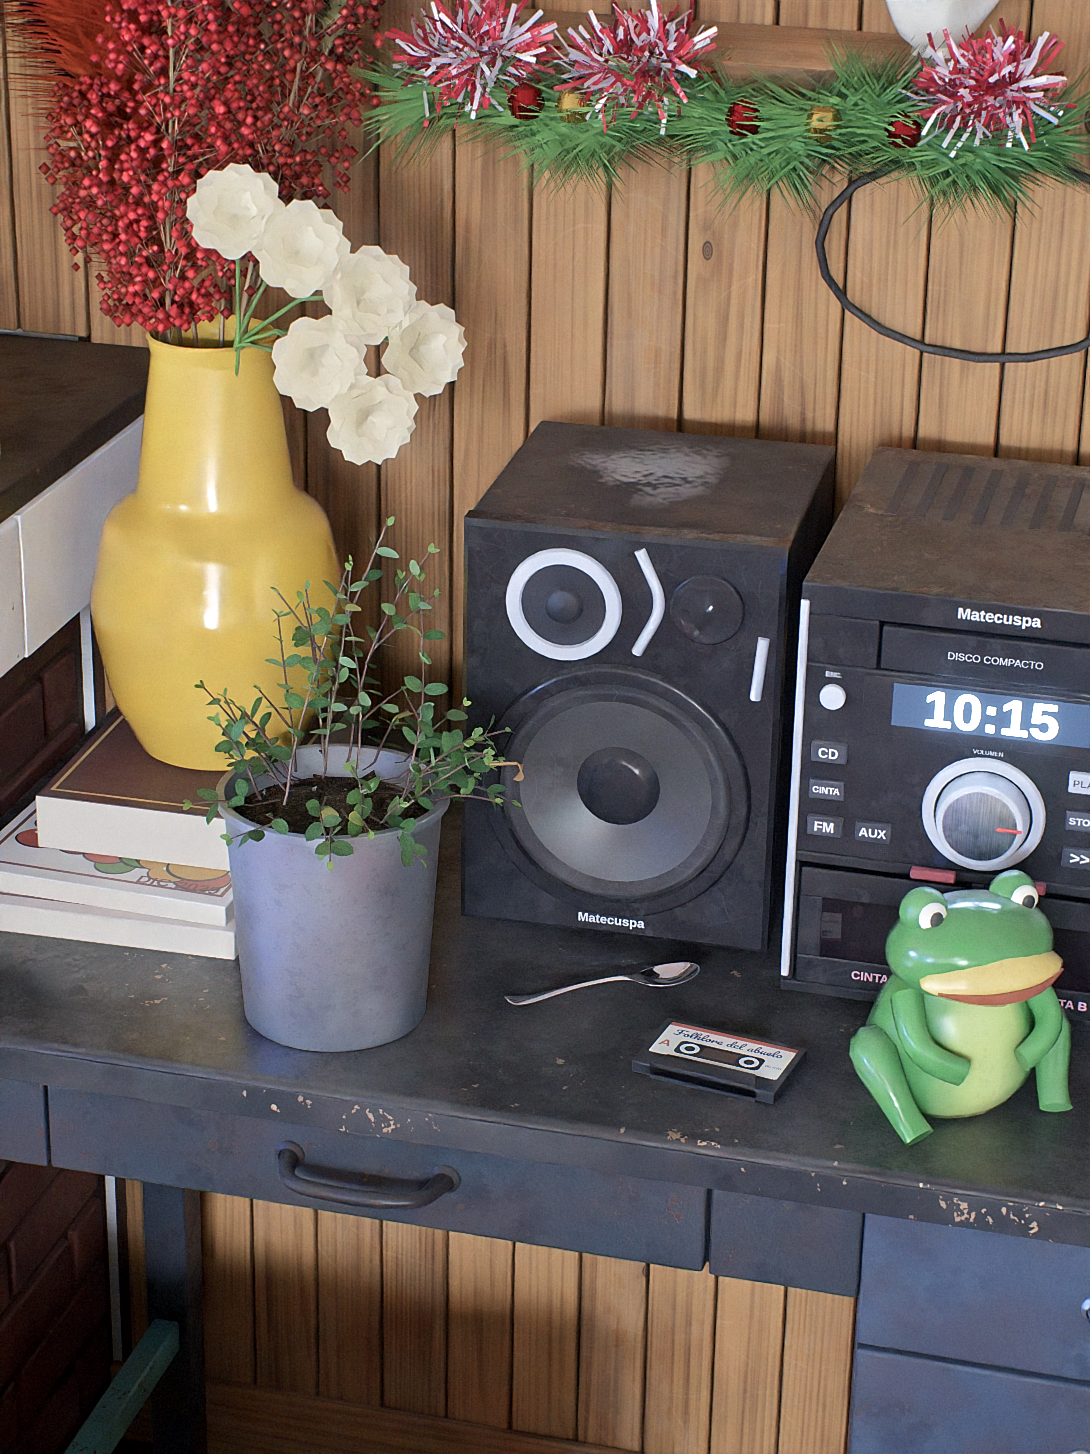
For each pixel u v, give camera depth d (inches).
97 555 88.46
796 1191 76.58
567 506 84.12
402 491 98.24
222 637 86.26
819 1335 106.36
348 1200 79.81
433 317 80.04
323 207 84.52
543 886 86.49
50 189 97.40
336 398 79.49
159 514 86.62
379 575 79.47
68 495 89.27
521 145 86.08
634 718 84.21
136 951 85.85
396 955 80.21
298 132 83.95
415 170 94.03
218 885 86.39
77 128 84.71
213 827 86.76
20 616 86.94
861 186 90.18
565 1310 108.71
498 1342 109.96
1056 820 79.82
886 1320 78.67
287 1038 80.91
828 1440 107.93
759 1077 79.22
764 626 82.25
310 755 82.99
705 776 84.30
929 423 92.87
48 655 100.75
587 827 86.06
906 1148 76.93
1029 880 77.22
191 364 85.14
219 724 77.69
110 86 80.87
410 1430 111.81
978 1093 77.55
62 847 88.23
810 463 87.94
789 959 83.36
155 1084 80.36
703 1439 109.28
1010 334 91.19
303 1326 111.91
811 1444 108.18
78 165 84.92
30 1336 106.46
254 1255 111.33
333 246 78.75
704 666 83.09
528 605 83.50
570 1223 80.50
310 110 81.82
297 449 98.60
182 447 85.89
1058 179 81.24
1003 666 78.45
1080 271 89.93
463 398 96.47
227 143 83.70
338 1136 81.34
